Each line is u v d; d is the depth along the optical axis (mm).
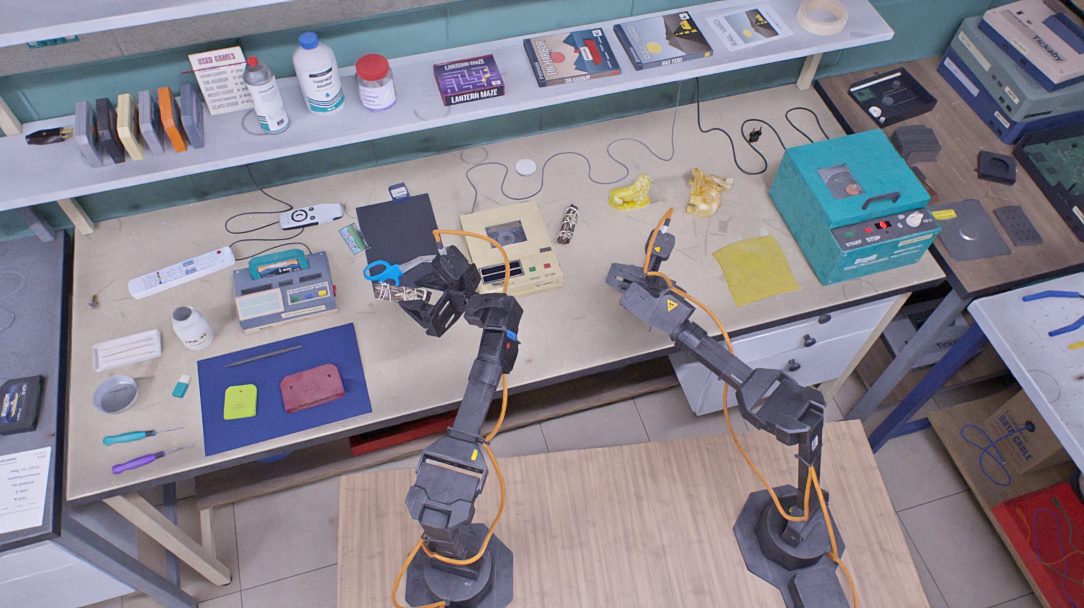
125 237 1705
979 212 1785
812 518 1409
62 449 1463
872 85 2017
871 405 2196
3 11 1094
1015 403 2071
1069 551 2011
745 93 1995
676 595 1488
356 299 1629
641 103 1924
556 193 1799
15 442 1443
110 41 1399
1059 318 1639
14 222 1669
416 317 1351
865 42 1670
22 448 1437
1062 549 2008
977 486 2104
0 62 1373
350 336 1578
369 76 1432
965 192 1826
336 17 1490
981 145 1910
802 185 1647
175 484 2106
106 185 1400
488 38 1632
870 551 1541
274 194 1780
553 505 1578
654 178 1830
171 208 1752
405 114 1506
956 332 2308
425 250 1698
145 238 1705
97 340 1564
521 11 1600
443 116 1505
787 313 1632
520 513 1568
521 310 1300
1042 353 1591
